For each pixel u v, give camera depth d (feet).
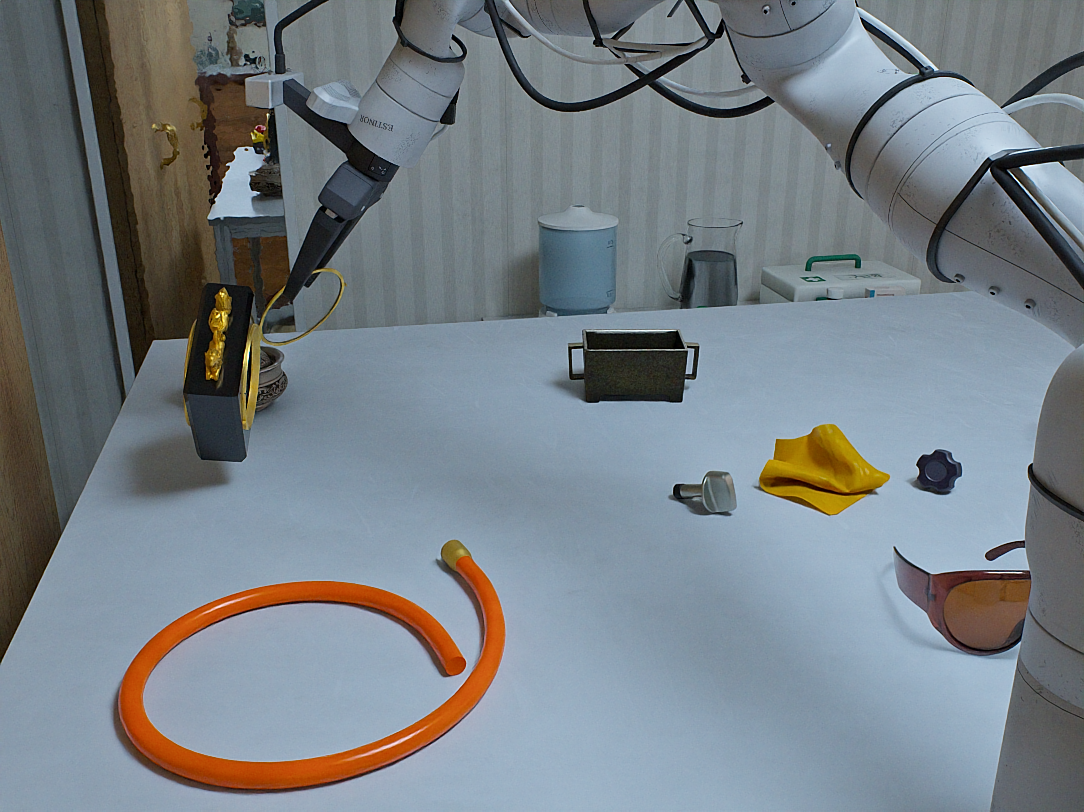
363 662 2.660
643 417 4.218
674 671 2.622
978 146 1.948
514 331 5.321
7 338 4.676
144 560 3.149
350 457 3.853
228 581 3.033
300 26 6.353
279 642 2.745
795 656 2.682
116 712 2.481
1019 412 4.262
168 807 2.190
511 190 6.973
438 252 7.020
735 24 2.477
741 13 2.433
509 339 5.195
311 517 3.406
